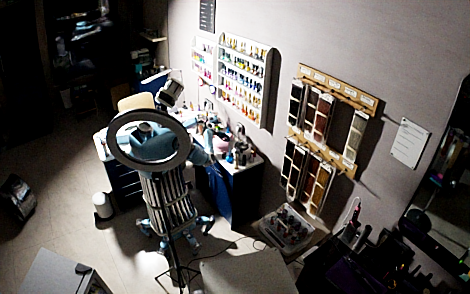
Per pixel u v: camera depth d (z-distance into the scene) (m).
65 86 4.435
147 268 2.131
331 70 1.472
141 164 1.141
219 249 2.381
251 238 2.506
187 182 2.991
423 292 1.129
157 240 2.406
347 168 1.564
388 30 1.081
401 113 1.173
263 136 2.239
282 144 2.063
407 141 1.179
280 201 2.310
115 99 4.124
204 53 2.496
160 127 1.794
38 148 3.465
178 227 2.210
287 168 2.022
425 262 1.192
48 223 2.348
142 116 0.931
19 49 3.669
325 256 1.463
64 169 3.127
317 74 1.543
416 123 1.113
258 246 2.428
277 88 1.916
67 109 4.577
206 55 2.593
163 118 0.952
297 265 2.248
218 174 2.412
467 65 0.791
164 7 3.160
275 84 1.920
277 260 1.366
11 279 1.638
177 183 1.978
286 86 1.833
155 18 3.532
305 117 1.710
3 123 3.757
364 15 1.160
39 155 3.322
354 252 1.475
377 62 1.202
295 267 2.230
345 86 1.403
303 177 1.968
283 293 1.194
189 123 2.251
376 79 1.241
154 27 3.658
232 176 2.188
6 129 3.866
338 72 1.435
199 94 3.007
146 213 2.679
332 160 1.648
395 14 1.013
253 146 2.409
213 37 2.408
